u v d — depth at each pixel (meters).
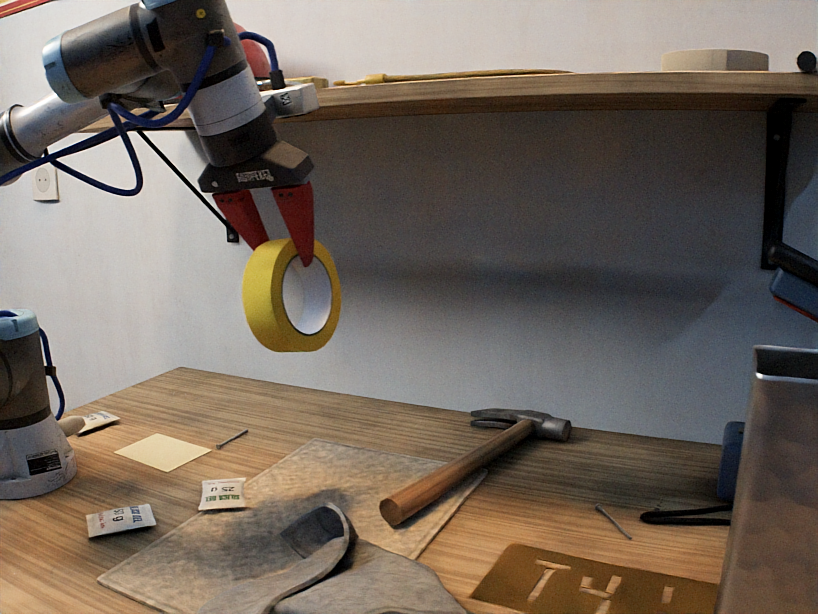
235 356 1.181
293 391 1.104
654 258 0.843
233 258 1.141
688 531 0.649
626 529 0.664
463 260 0.960
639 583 0.571
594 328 0.895
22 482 0.733
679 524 0.664
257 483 0.782
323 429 0.949
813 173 0.736
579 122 0.851
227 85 0.548
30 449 0.744
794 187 0.750
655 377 0.871
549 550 0.635
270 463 0.843
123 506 0.729
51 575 0.590
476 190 0.931
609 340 0.889
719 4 0.745
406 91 0.670
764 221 0.769
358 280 1.041
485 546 0.649
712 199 0.797
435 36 0.912
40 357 0.768
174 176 1.166
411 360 1.028
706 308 0.825
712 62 0.573
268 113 0.619
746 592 0.385
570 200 0.877
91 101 0.643
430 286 0.990
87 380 1.387
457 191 0.943
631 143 0.828
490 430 0.931
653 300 0.854
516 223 0.915
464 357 0.988
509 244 0.925
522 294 0.931
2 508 0.710
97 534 0.654
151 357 1.280
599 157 0.849
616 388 0.897
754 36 0.735
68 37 0.526
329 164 1.024
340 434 0.931
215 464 0.840
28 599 0.550
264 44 0.610
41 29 1.261
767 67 0.584
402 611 0.446
